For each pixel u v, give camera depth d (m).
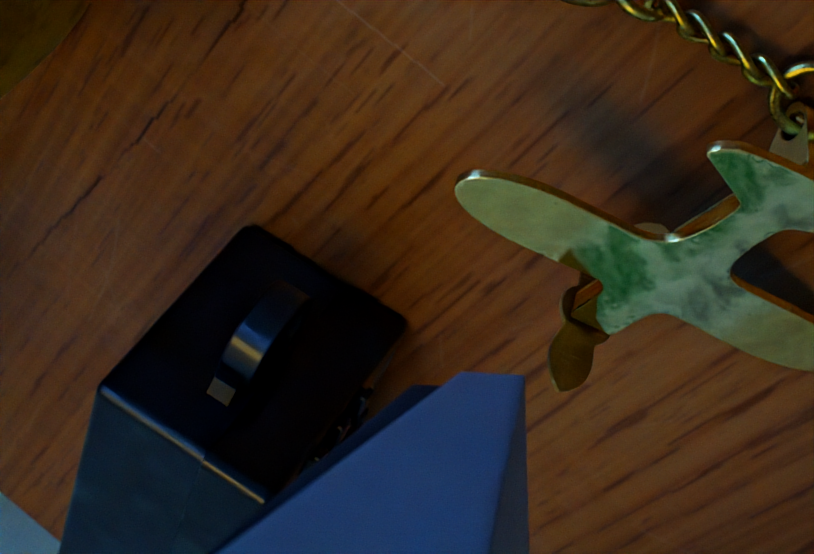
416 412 0.056
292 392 0.231
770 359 0.205
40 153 0.263
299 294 0.225
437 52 0.207
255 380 0.225
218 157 0.242
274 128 0.231
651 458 0.236
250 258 0.243
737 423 0.223
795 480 0.224
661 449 0.234
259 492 0.221
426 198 0.225
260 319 0.220
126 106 0.245
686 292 0.195
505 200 0.185
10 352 0.309
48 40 0.187
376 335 0.240
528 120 0.207
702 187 0.199
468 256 0.228
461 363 0.244
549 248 0.191
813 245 0.196
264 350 0.220
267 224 0.246
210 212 0.251
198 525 0.233
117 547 0.251
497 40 0.201
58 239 0.277
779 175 0.176
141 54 0.236
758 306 0.196
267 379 0.232
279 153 0.234
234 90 0.231
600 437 0.239
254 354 0.220
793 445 0.220
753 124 0.190
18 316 0.299
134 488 0.237
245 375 0.222
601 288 0.197
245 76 0.228
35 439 0.326
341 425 0.231
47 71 0.249
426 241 0.231
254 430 0.226
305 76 0.222
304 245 0.245
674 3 0.180
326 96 0.222
